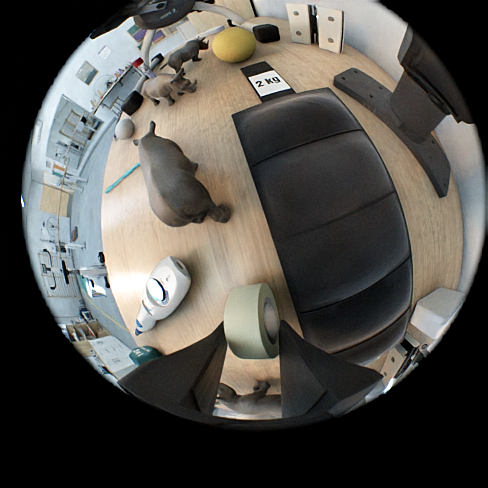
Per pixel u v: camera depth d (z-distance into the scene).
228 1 0.202
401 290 0.054
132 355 0.062
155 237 0.136
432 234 0.067
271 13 0.249
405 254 0.065
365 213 0.080
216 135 0.142
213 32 0.270
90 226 1.526
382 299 0.058
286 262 0.091
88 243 1.503
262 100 0.133
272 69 0.143
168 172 0.077
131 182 0.167
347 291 0.069
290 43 0.164
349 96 0.118
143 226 0.144
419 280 0.062
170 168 0.080
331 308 0.074
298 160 0.092
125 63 0.957
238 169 0.128
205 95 0.164
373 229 0.071
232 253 0.114
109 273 0.154
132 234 0.147
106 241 0.167
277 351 0.058
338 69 0.129
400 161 0.093
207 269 0.116
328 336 0.062
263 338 0.050
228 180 0.128
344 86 0.111
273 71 0.141
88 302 1.473
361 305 0.064
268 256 0.108
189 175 0.084
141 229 0.144
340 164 0.082
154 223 0.140
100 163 1.783
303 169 0.087
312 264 0.078
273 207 0.097
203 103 0.160
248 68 0.153
